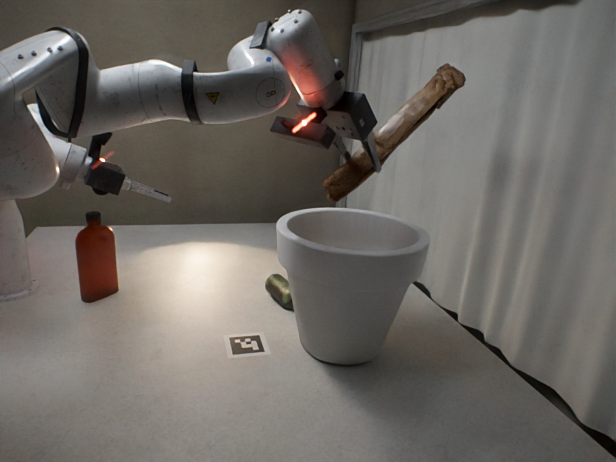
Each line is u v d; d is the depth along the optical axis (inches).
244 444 26.09
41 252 51.52
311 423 28.14
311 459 25.36
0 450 24.24
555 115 31.60
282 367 33.61
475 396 31.77
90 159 34.68
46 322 37.21
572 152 30.12
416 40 49.67
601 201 28.79
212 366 33.12
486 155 38.98
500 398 31.72
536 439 27.97
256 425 27.64
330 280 29.62
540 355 33.72
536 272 33.22
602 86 28.16
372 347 33.90
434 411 29.97
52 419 26.80
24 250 40.95
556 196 31.36
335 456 25.69
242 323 39.41
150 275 47.63
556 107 31.56
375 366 34.54
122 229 61.26
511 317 36.35
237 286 46.54
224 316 40.37
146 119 24.73
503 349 37.41
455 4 39.40
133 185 35.86
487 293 39.77
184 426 27.12
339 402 30.24
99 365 32.22
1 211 38.09
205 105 23.54
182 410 28.44
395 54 54.58
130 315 39.34
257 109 24.40
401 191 54.60
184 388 30.50
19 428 25.89
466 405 30.76
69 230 59.40
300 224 37.15
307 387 31.55
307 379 32.42
